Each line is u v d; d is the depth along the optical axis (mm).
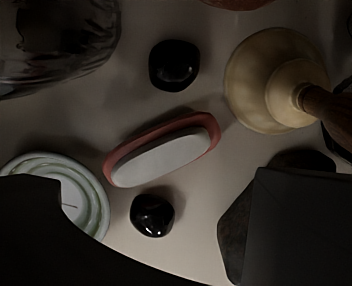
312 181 72
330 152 280
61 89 249
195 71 234
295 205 77
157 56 226
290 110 205
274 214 86
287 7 242
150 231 266
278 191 84
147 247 297
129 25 239
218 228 271
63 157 241
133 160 225
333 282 67
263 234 94
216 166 277
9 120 253
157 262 303
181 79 232
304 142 276
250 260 104
